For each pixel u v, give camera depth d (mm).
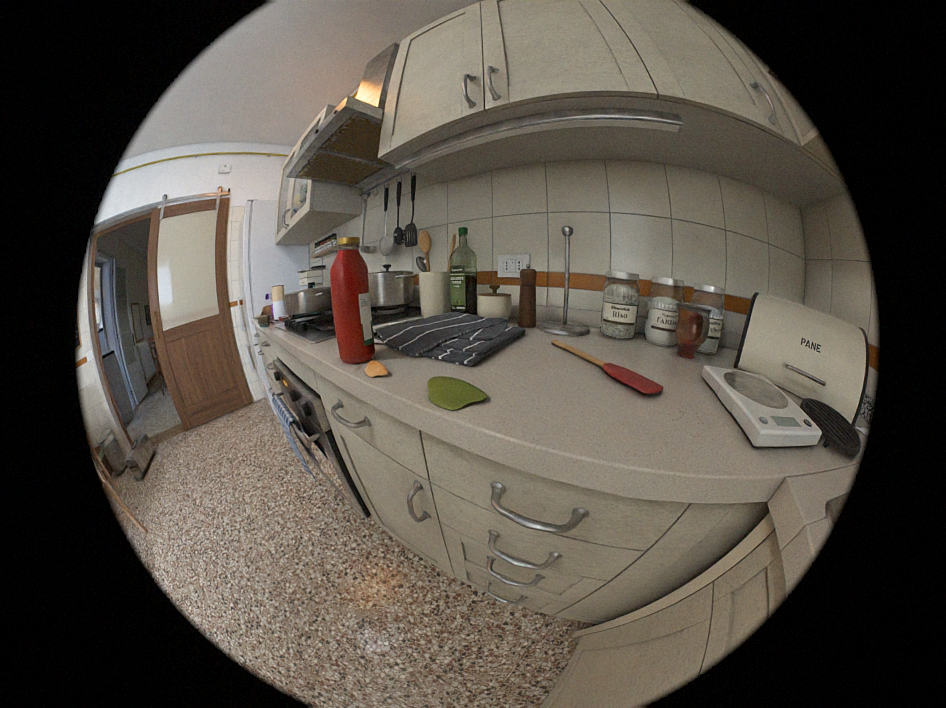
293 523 648
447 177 737
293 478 926
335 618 282
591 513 197
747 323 266
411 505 340
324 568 488
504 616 401
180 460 541
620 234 551
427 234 687
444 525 373
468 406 256
